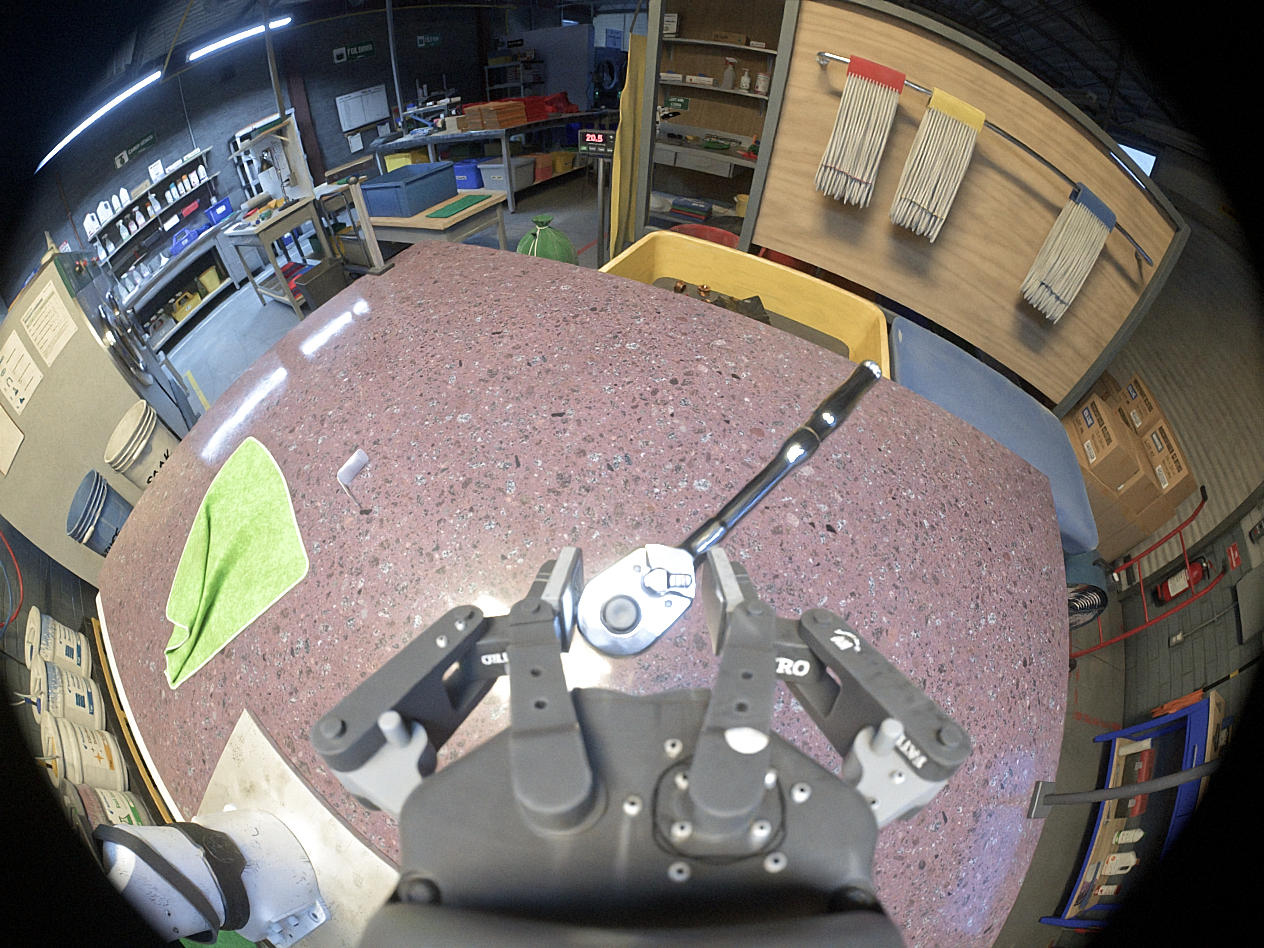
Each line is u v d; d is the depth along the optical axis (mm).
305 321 702
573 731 55
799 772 50
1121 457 701
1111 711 747
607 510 464
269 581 366
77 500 425
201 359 2073
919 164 644
